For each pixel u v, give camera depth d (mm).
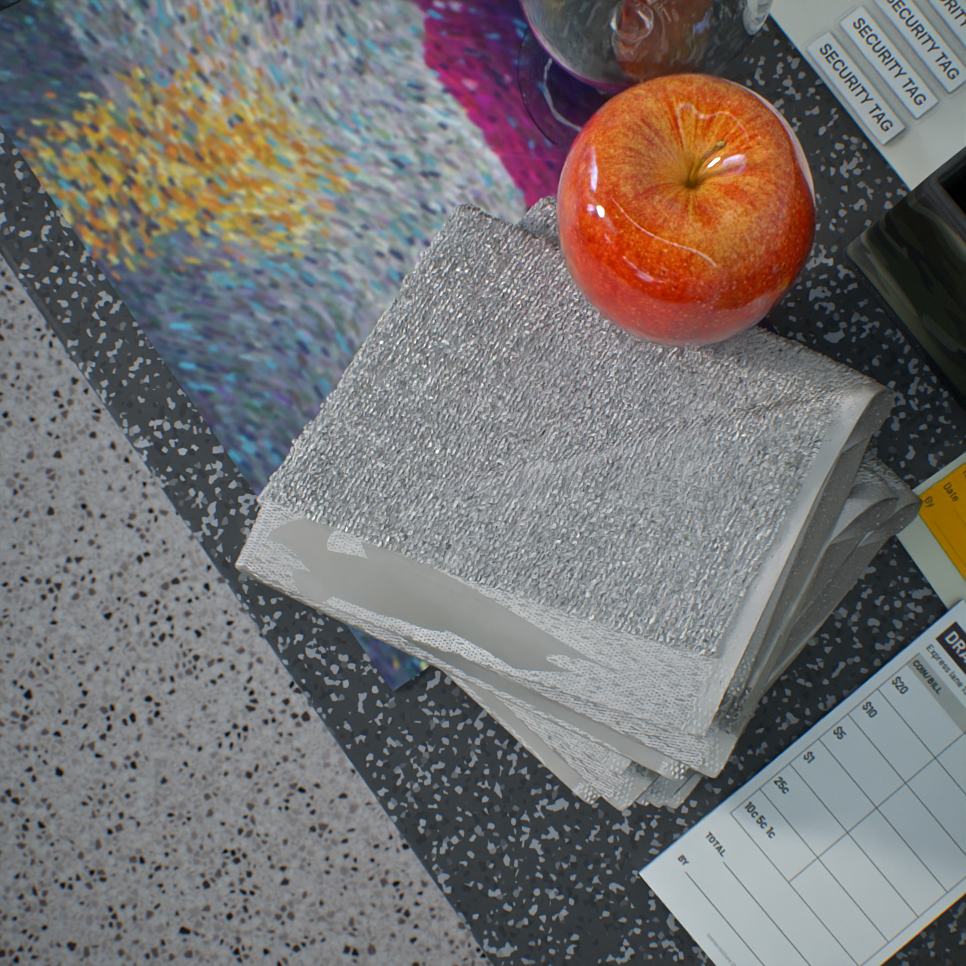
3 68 627
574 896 617
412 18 626
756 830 614
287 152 625
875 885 613
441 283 553
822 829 614
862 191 625
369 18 626
